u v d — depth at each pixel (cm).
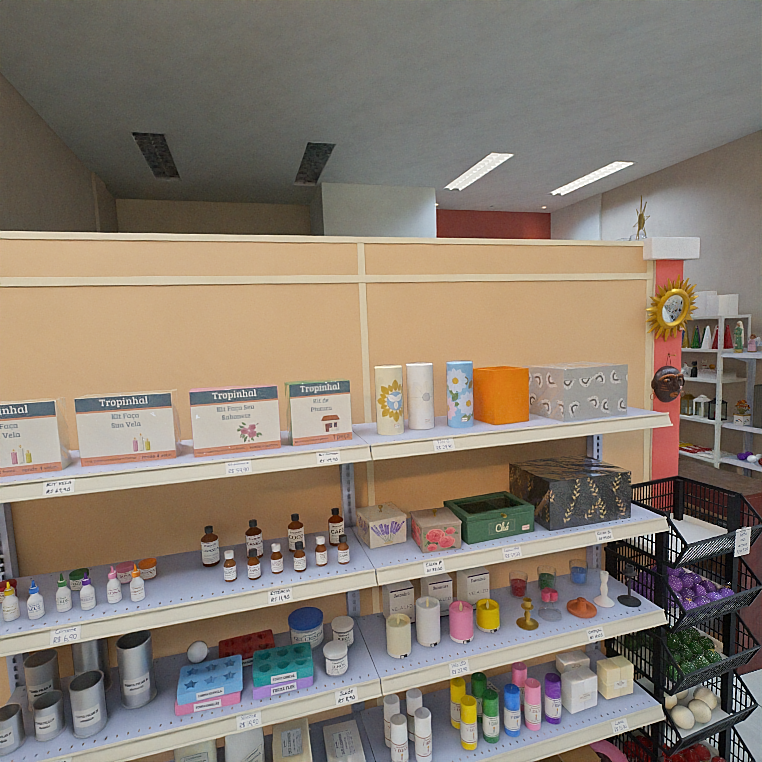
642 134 428.6
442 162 479.9
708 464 499.3
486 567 184.1
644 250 190.2
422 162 477.6
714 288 480.1
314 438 132.6
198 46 273.5
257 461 120.0
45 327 136.6
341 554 135.1
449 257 168.5
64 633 111.0
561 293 182.3
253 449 127.1
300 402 130.4
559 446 188.3
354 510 161.9
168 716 125.1
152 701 130.5
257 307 152.2
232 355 151.4
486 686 161.7
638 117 392.5
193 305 146.9
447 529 141.2
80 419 116.8
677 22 269.1
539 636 151.2
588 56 299.8
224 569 128.2
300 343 156.9
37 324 136.0
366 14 251.8
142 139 398.2
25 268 134.0
